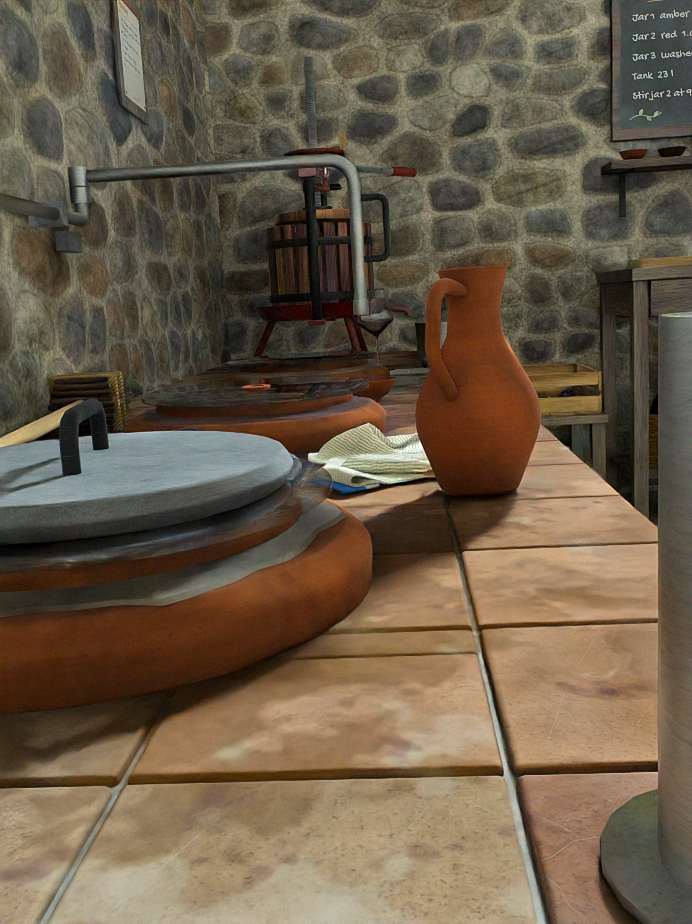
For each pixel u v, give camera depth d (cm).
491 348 92.7
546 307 354.5
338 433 132.4
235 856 35.4
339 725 45.8
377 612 61.9
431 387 94.1
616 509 86.4
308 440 129.7
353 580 62.0
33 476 63.0
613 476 356.8
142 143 254.5
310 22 340.2
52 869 35.3
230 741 44.7
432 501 94.3
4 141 163.5
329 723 46.0
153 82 263.5
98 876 34.6
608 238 347.8
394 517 88.3
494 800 38.2
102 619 50.7
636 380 304.6
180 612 52.1
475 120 342.7
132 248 240.7
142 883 34.0
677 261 303.5
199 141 326.1
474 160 345.0
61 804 39.9
